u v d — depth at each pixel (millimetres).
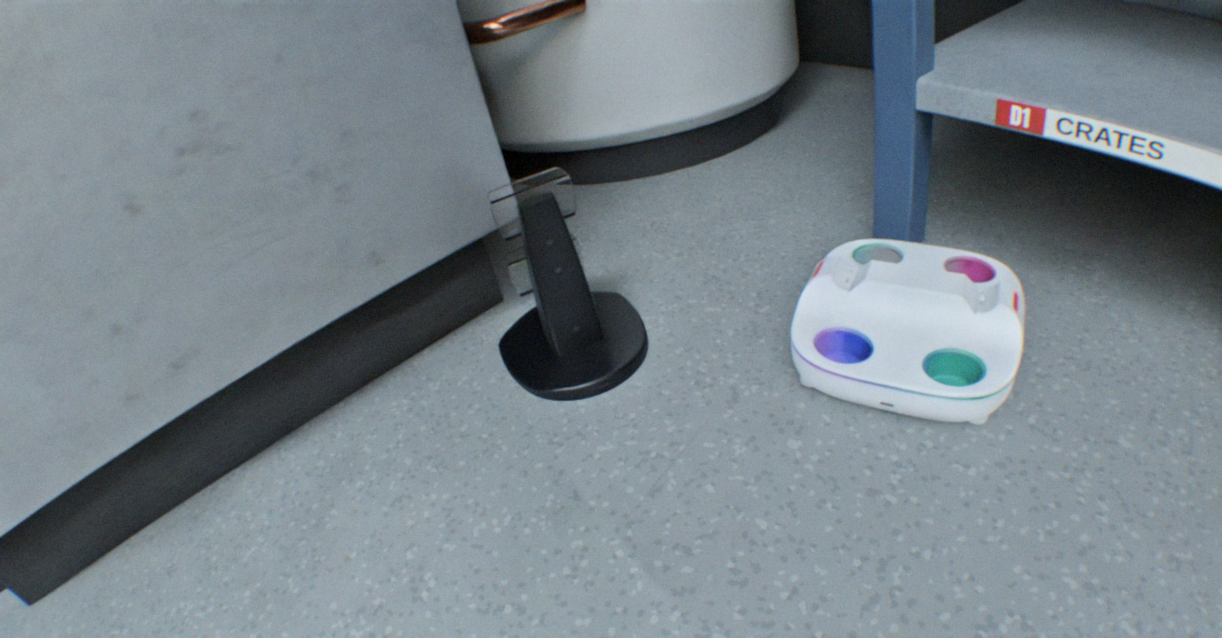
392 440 443
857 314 389
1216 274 372
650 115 643
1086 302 391
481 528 362
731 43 622
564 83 628
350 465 430
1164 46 378
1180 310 356
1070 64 364
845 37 904
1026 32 442
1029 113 325
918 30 359
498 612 313
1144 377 323
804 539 309
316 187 371
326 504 403
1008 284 351
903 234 455
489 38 525
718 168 698
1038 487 291
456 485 395
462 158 429
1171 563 229
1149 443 286
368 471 422
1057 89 328
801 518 320
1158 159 269
